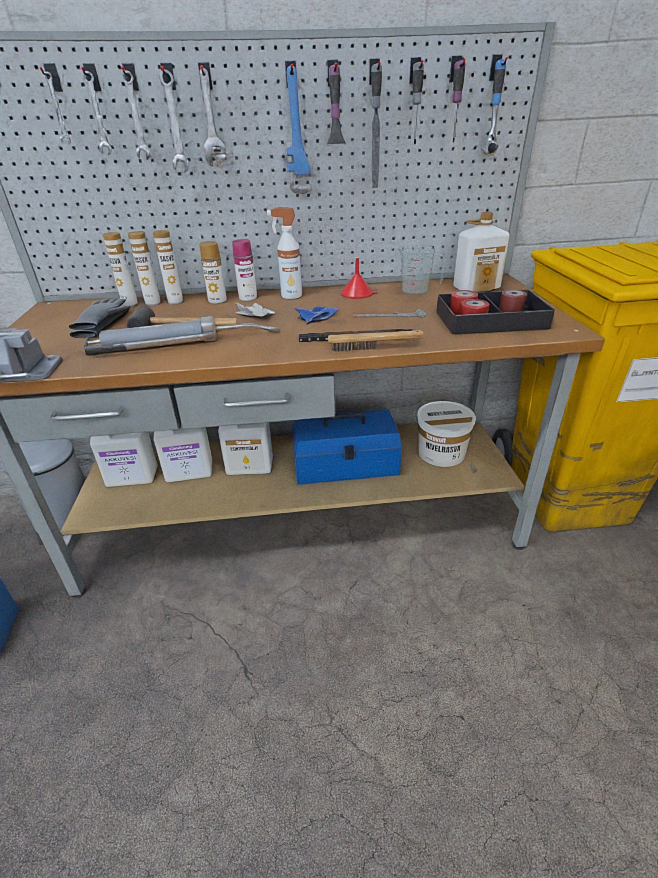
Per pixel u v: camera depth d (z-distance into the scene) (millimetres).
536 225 1901
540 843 1191
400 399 2266
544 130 1727
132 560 1960
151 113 1549
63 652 1637
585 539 1990
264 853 1187
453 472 2000
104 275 1794
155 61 1482
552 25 1543
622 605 1730
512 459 2259
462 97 1619
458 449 1983
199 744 1389
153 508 1867
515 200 1810
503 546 1969
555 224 1908
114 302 1655
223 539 2041
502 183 1776
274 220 1657
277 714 1449
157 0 1433
